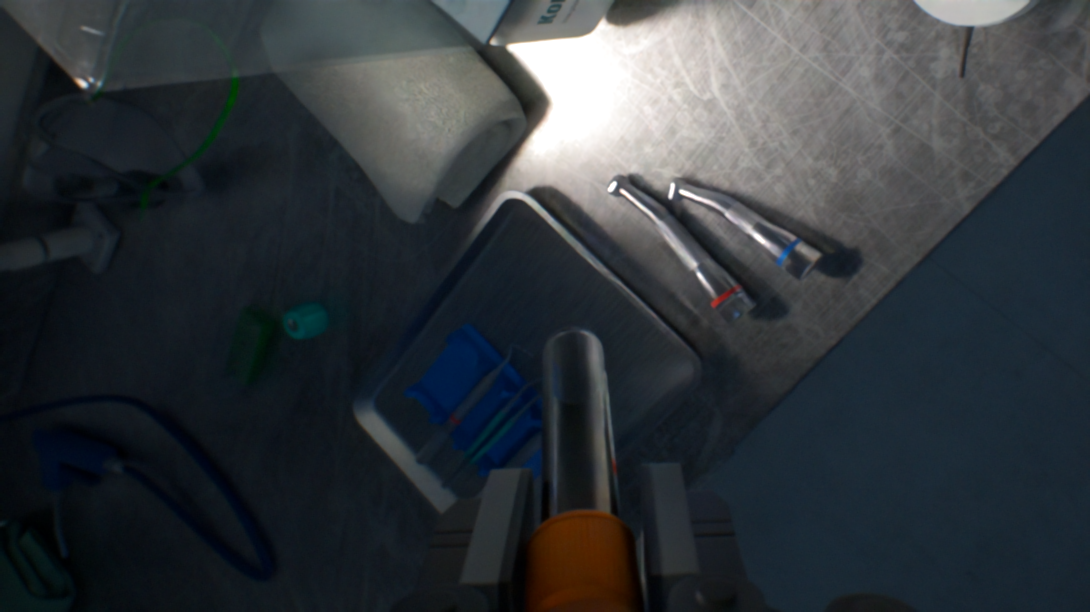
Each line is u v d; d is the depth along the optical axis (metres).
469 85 0.568
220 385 0.820
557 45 0.570
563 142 0.583
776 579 1.680
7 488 1.068
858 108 0.487
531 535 0.153
